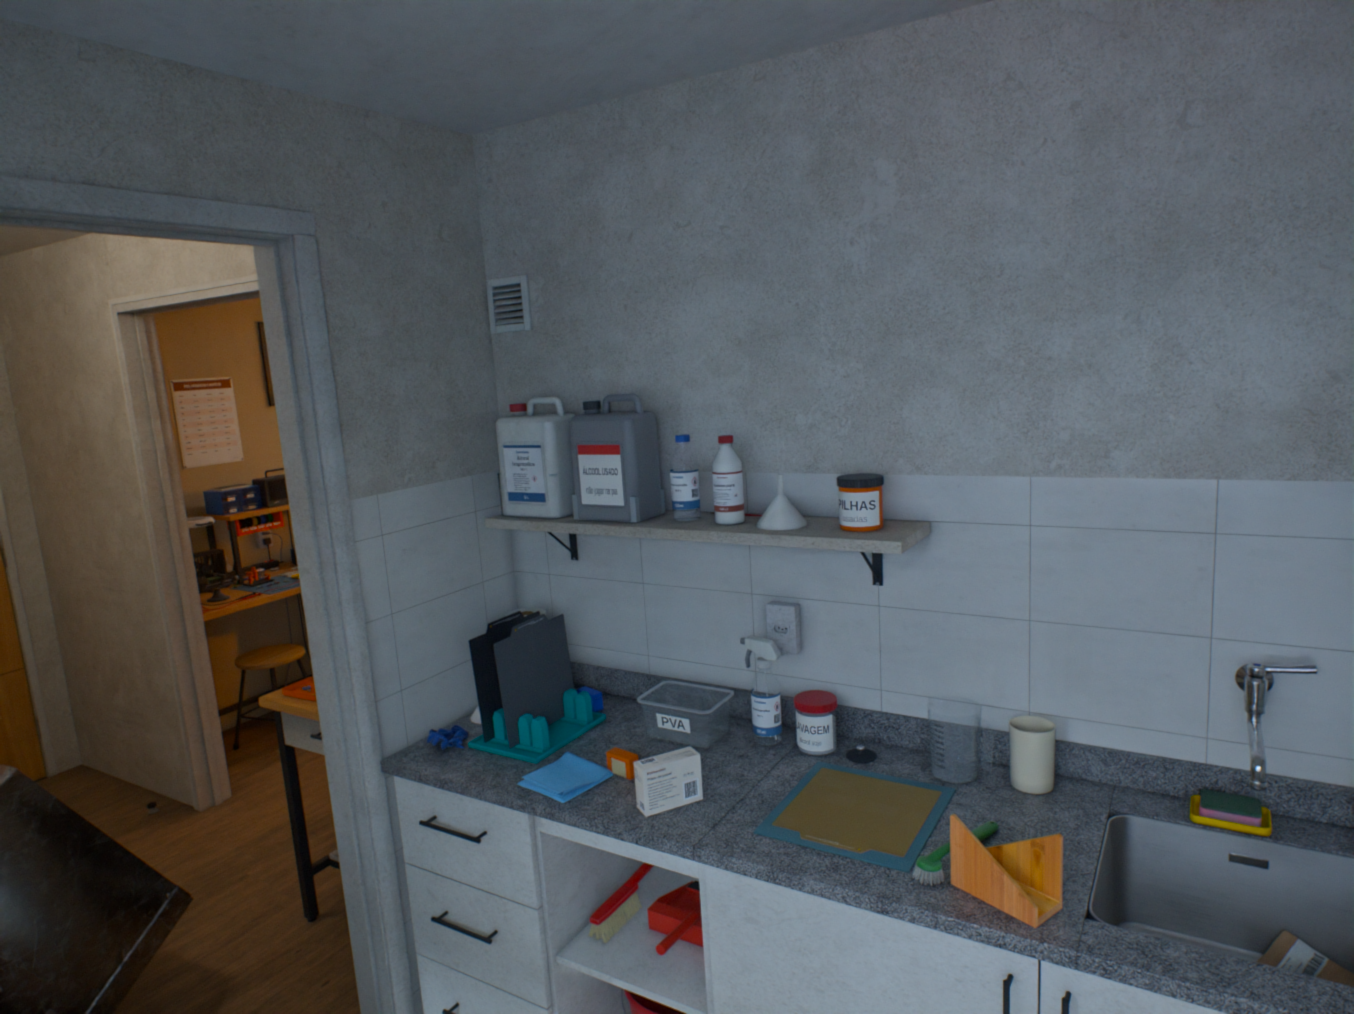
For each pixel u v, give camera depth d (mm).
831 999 1565
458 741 2120
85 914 2349
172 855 3400
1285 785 1598
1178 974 1232
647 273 2132
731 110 1945
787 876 1531
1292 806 1598
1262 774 1382
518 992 2015
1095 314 1642
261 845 3431
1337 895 1492
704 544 2185
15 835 2191
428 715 2279
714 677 2241
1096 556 1716
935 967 1446
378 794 2132
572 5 1534
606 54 1790
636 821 1734
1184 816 1627
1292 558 1549
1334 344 1465
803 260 1920
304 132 1914
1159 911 1643
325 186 1963
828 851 1584
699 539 1941
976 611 1859
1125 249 1598
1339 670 1542
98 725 4126
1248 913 1566
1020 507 1774
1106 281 1623
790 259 1935
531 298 2331
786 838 1632
